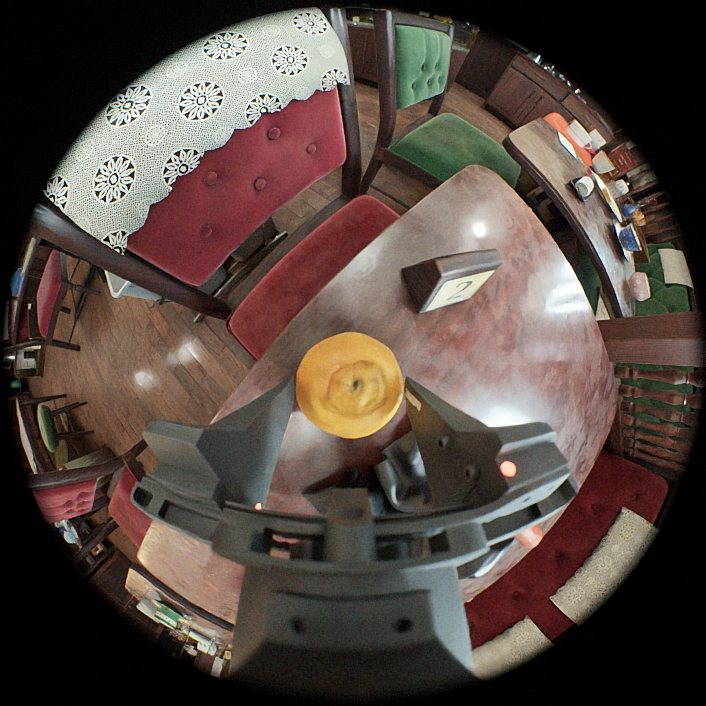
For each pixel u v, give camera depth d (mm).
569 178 206
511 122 820
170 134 81
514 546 203
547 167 197
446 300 162
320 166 285
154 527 155
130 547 679
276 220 778
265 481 84
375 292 174
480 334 183
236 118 119
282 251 453
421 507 121
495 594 298
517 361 188
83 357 665
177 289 265
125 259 152
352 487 151
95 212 73
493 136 870
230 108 102
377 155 507
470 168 181
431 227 177
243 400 167
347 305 172
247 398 167
